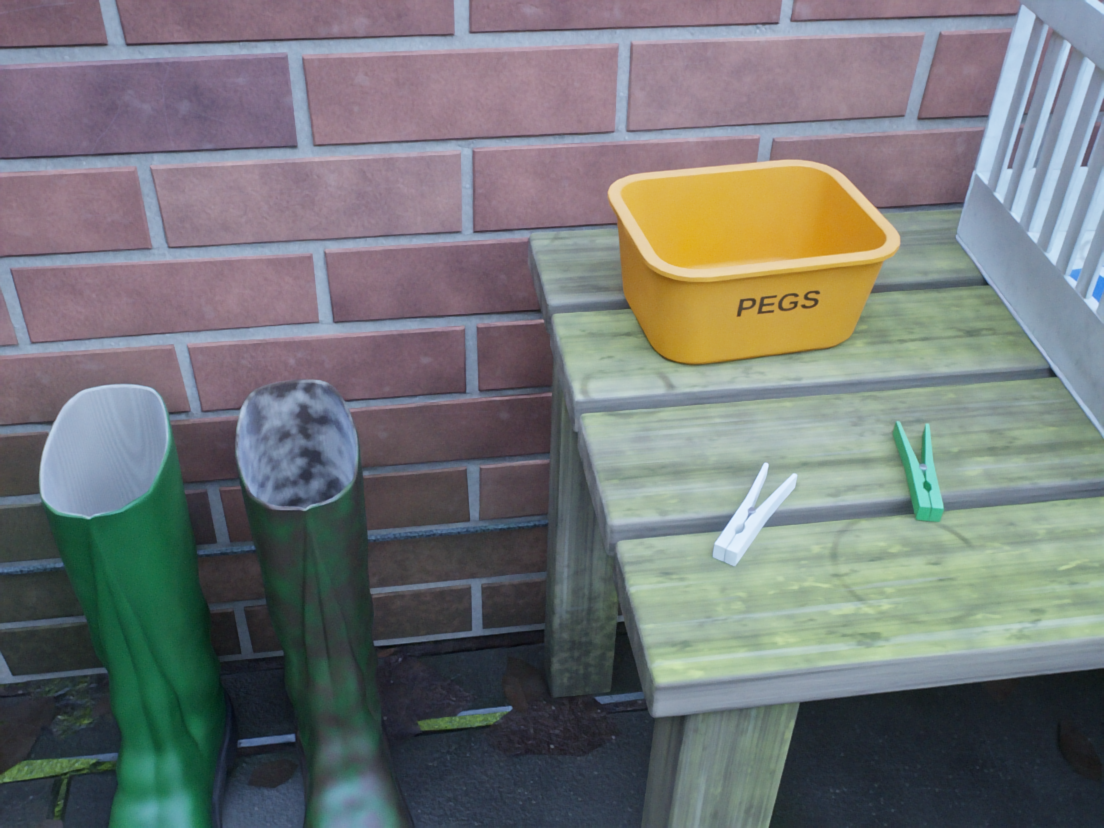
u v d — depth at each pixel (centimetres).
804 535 60.0
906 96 85.9
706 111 84.2
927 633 55.0
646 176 74.8
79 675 111.5
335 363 93.0
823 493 62.6
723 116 84.6
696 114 84.2
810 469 64.1
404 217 85.8
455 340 93.3
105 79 76.2
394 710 109.1
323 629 86.0
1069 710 111.0
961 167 90.3
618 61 81.0
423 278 89.3
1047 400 69.5
